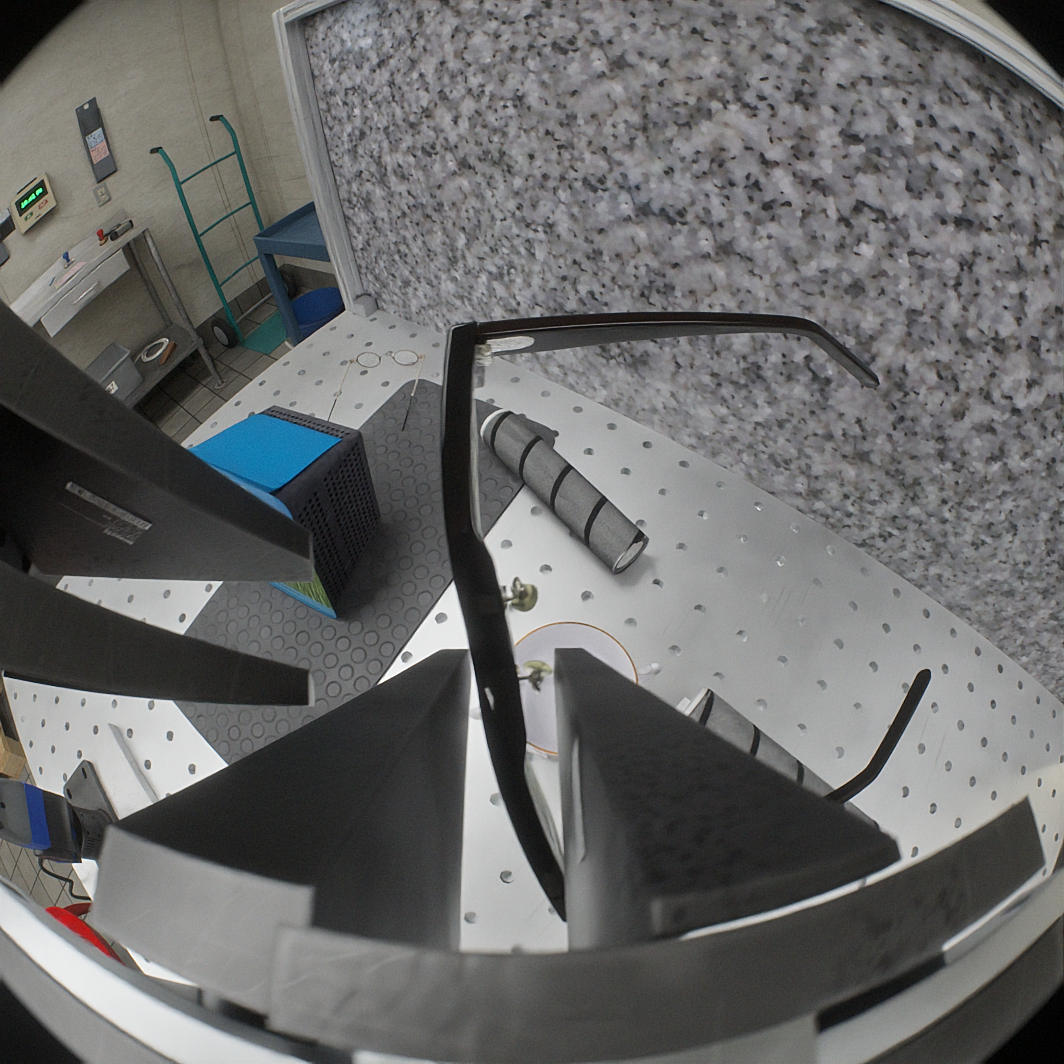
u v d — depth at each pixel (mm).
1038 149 104
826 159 250
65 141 808
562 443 602
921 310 286
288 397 679
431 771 64
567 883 77
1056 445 246
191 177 1414
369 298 762
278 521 88
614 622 481
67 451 51
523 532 539
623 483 568
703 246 385
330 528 438
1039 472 276
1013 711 375
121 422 61
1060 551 290
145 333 1844
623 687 78
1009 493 315
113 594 511
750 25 190
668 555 517
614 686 79
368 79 403
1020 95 79
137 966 711
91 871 297
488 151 427
